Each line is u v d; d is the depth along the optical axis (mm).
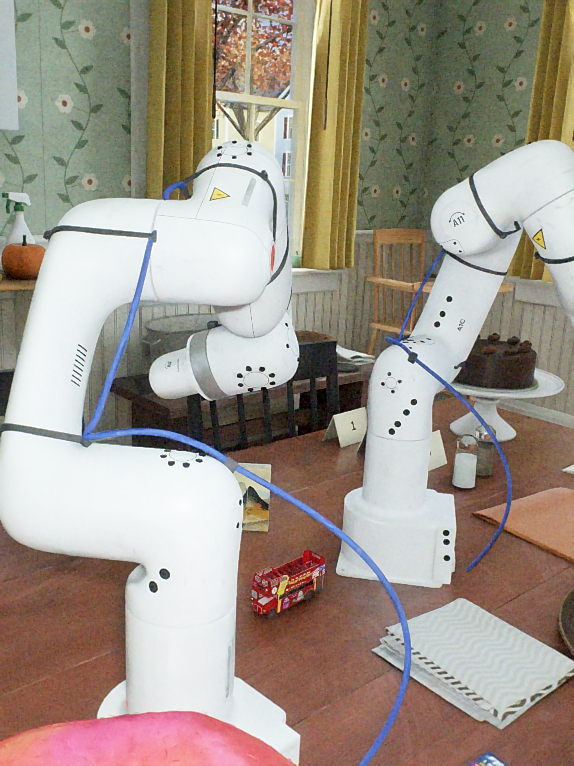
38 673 744
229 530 523
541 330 3708
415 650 796
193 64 2847
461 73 3846
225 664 554
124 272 583
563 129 3317
